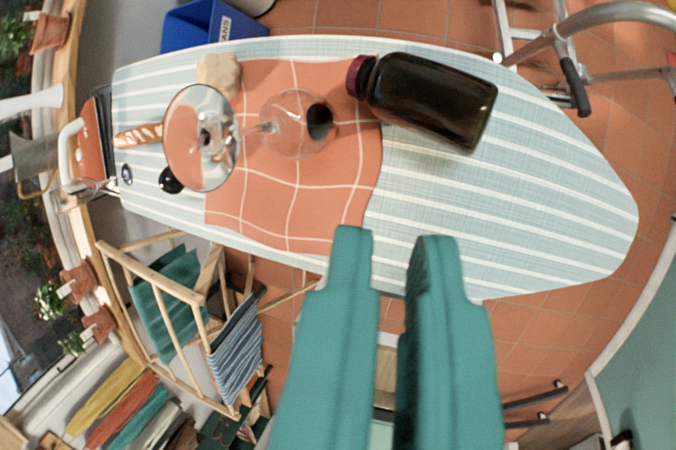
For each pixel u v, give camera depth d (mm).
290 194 400
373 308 55
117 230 892
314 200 392
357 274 61
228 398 709
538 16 708
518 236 322
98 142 482
